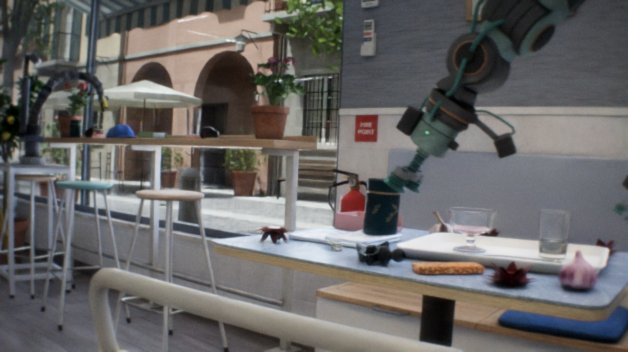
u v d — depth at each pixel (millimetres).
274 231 1223
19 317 2887
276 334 331
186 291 379
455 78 696
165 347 2332
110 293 3598
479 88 698
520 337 1617
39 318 2912
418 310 1845
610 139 1912
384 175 2512
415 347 284
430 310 1181
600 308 737
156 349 2615
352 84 2623
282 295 2709
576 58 1990
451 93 692
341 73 2723
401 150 2404
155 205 3352
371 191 1323
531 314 1641
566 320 1574
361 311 1985
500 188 2120
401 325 1885
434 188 2294
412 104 2430
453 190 2241
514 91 2146
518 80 2135
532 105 2102
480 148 2232
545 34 652
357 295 2033
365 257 1016
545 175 2014
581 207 1922
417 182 775
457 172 2236
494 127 2194
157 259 3381
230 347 2725
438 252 1060
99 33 6864
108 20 6724
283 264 1084
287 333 326
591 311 737
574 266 830
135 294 407
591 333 1495
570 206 1948
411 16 2427
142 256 3642
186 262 3357
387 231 1313
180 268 3394
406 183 740
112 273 423
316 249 1169
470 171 2201
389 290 2129
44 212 4560
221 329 2628
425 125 726
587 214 1907
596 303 747
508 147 701
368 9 2565
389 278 940
